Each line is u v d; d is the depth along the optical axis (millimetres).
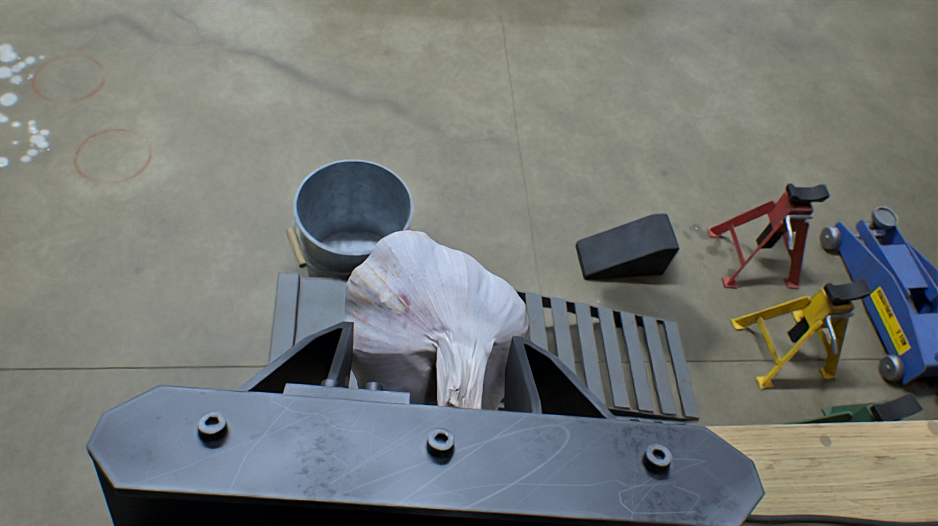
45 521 1273
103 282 1538
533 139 1936
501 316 206
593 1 2299
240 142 1795
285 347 1310
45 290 1511
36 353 1435
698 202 1892
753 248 1832
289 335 1323
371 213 1637
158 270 1571
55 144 1716
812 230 1893
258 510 129
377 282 202
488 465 121
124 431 117
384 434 123
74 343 1457
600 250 1706
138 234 1614
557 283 1693
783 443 604
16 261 1538
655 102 2080
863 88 2244
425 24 2130
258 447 118
